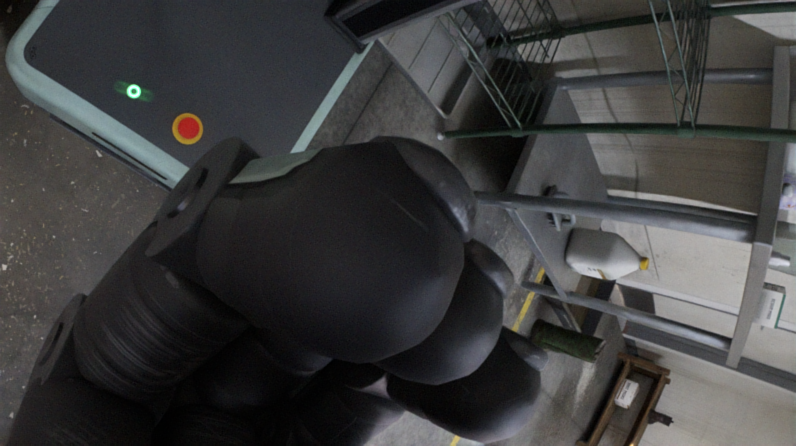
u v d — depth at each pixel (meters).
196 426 0.053
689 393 2.405
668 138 0.997
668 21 0.670
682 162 1.034
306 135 0.659
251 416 0.058
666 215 0.682
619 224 1.595
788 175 0.644
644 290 1.925
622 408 2.797
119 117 0.507
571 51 0.967
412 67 1.019
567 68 1.037
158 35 0.495
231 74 0.565
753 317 0.659
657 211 0.701
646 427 2.568
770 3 0.427
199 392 0.055
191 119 0.549
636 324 2.569
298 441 0.063
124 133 0.518
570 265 1.305
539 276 1.675
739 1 0.492
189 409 0.054
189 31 0.513
